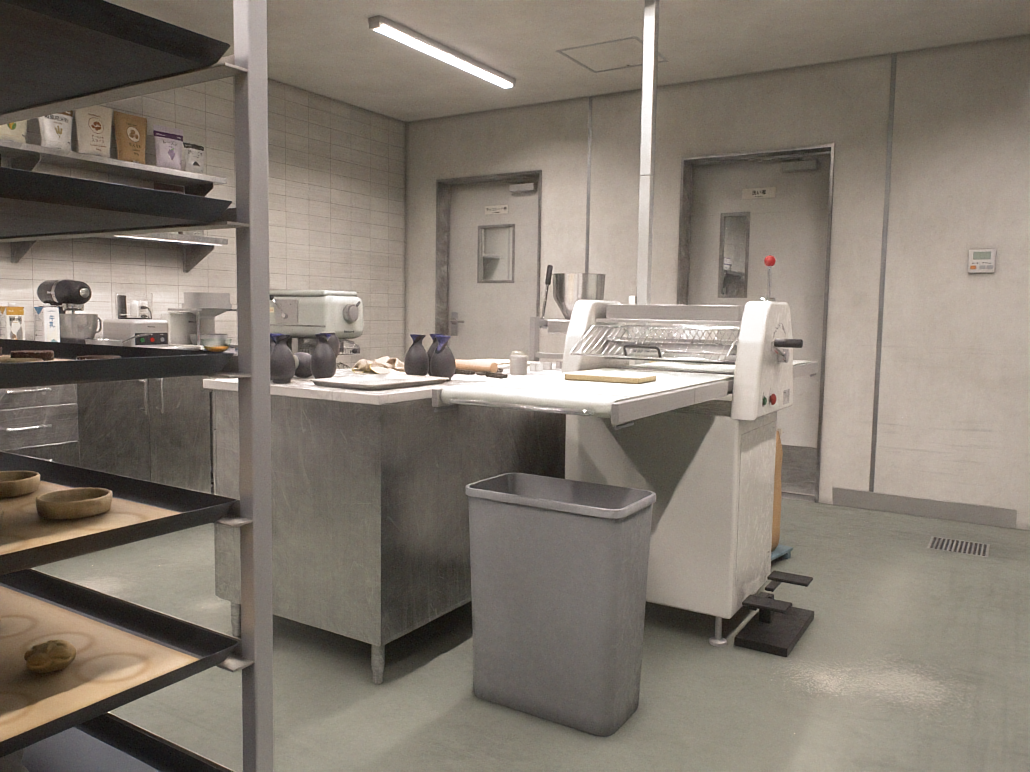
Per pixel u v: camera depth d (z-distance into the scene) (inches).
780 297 193.07
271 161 201.07
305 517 95.91
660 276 203.56
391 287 241.85
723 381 99.92
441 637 106.49
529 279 229.44
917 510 175.63
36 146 142.83
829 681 95.40
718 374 109.90
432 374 105.55
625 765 77.04
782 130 185.78
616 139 207.57
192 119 181.58
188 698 88.89
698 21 155.59
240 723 83.72
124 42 29.40
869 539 156.42
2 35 28.84
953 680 96.16
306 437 95.00
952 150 168.08
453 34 165.04
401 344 247.25
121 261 169.25
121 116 162.82
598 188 211.08
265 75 33.16
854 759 78.69
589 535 80.55
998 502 167.61
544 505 82.68
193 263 180.58
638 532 83.62
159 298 177.18
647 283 140.05
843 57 175.92
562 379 97.32
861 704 89.87
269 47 175.08
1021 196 162.21
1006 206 163.66
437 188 237.90
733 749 80.17
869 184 176.82
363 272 231.26
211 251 177.27
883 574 135.31
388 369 118.75
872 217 176.91
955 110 167.35
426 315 243.55
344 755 78.03
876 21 154.16
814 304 189.08
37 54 30.97
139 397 144.83
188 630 35.96
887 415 177.77
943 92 168.29
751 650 103.87
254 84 32.72
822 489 186.00
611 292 210.95
